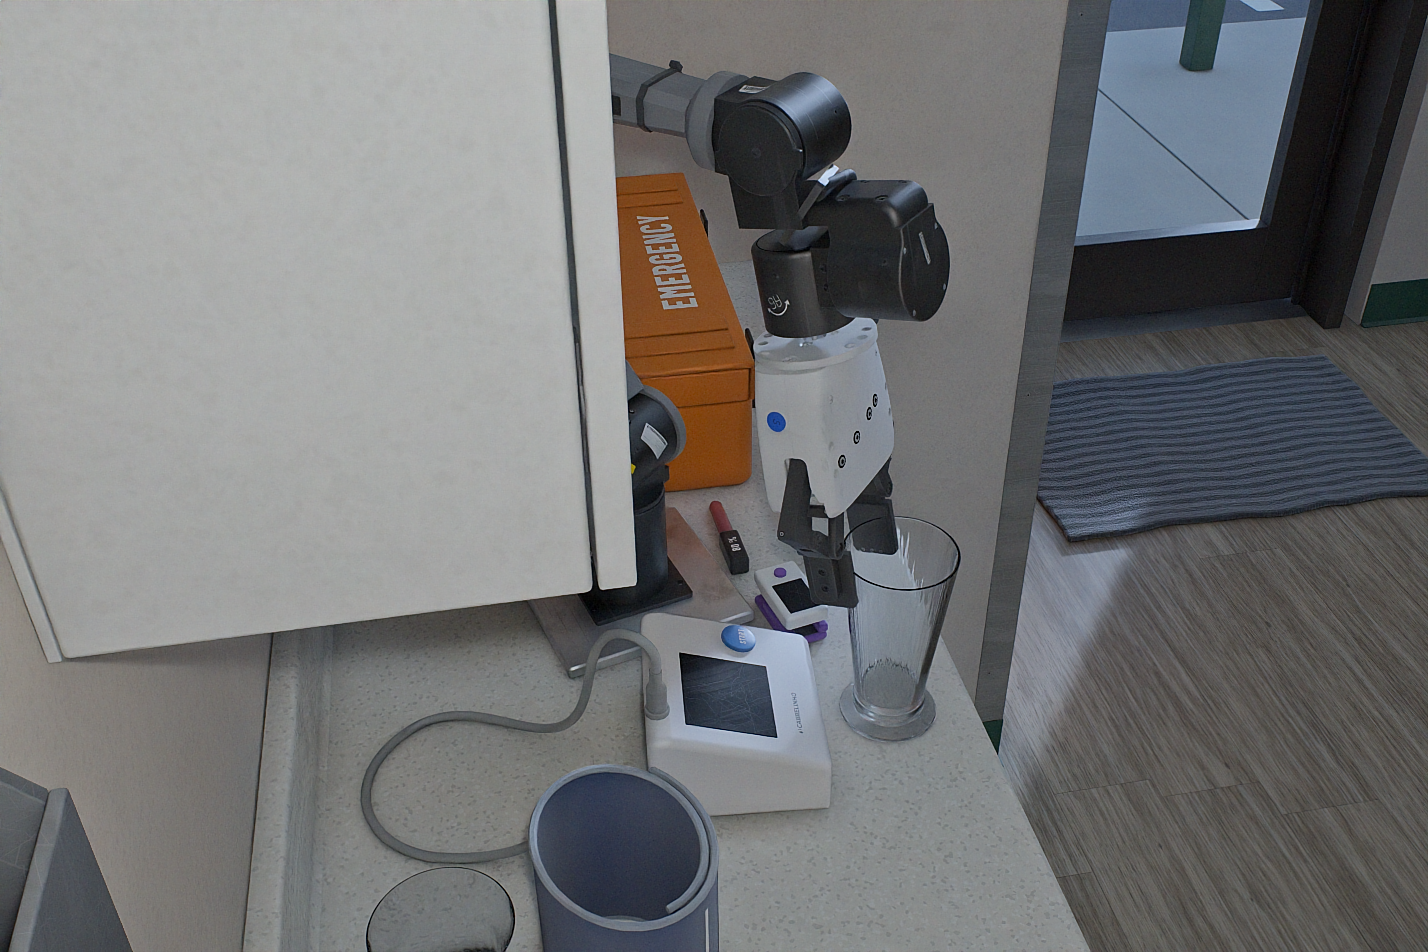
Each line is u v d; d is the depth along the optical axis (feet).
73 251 1.338
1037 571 8.145
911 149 4.954
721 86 2.600
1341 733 7.090
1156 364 9.991
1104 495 8.702
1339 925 6.164
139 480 1.491
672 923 2.268
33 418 1.428
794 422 2.733
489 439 1.542
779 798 2.935
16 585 1.544
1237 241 10.293
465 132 1.342
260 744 2.809
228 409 1.463
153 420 1.454
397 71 1.298
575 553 1.653
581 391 1.557
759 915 2.773
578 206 1.407
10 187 1.293
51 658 1.600
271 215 1.353
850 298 2.597
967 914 2.771
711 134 2.620
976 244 5.221
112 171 1.302
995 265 5.288
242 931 2.454
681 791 2.480
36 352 1.388
